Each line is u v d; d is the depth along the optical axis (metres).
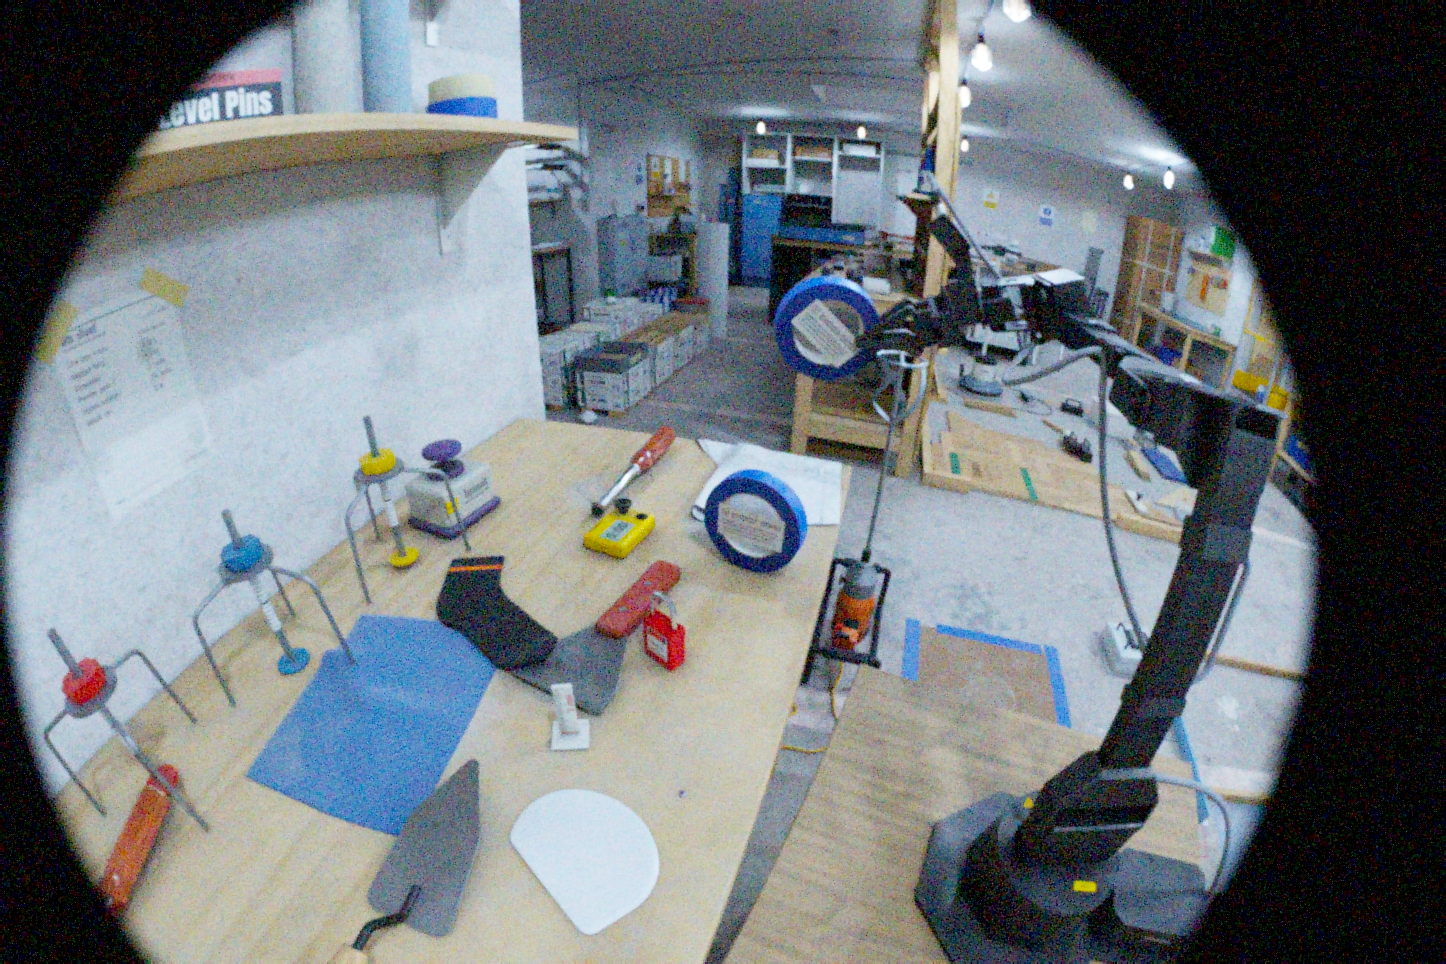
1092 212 5.384
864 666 0.668
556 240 5.047
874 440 2.575
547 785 0.440
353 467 0.748
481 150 0.689
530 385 1.127
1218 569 0.242
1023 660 1.596
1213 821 0.999
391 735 0.474
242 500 0.583
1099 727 1.344
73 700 0.297
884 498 2.456
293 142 0.372
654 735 0.484
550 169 4.423
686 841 0.398
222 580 0.452
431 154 0.684
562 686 0.446
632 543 0.706
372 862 0.370
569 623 0.606
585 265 5.096
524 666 0.537
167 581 0.498
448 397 0.907
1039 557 2.062
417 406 0.843
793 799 1.272
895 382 1.299
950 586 1.926
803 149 6.163
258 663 0.542
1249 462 0.215
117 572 0.435
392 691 0.515
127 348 0.396
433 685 0.528
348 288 0.655
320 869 0.359
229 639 0.572
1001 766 0.529
